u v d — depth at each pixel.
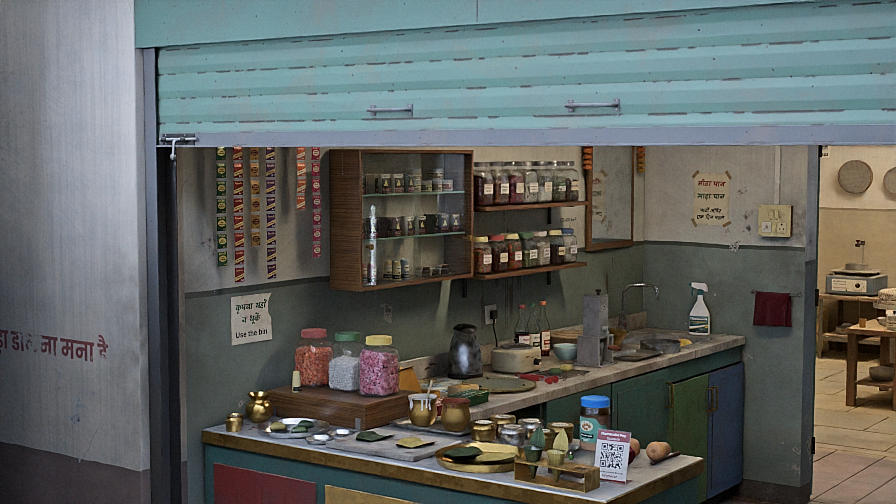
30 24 4.438
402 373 4.941
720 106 3.040
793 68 2.930
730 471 6.619
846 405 9.254
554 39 3.288
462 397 4.804
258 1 3.812
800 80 2.925
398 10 3.513
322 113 3.759
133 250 4.202
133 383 4.244
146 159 4.189
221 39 3.911
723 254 6.765
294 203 4.780
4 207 4.589
